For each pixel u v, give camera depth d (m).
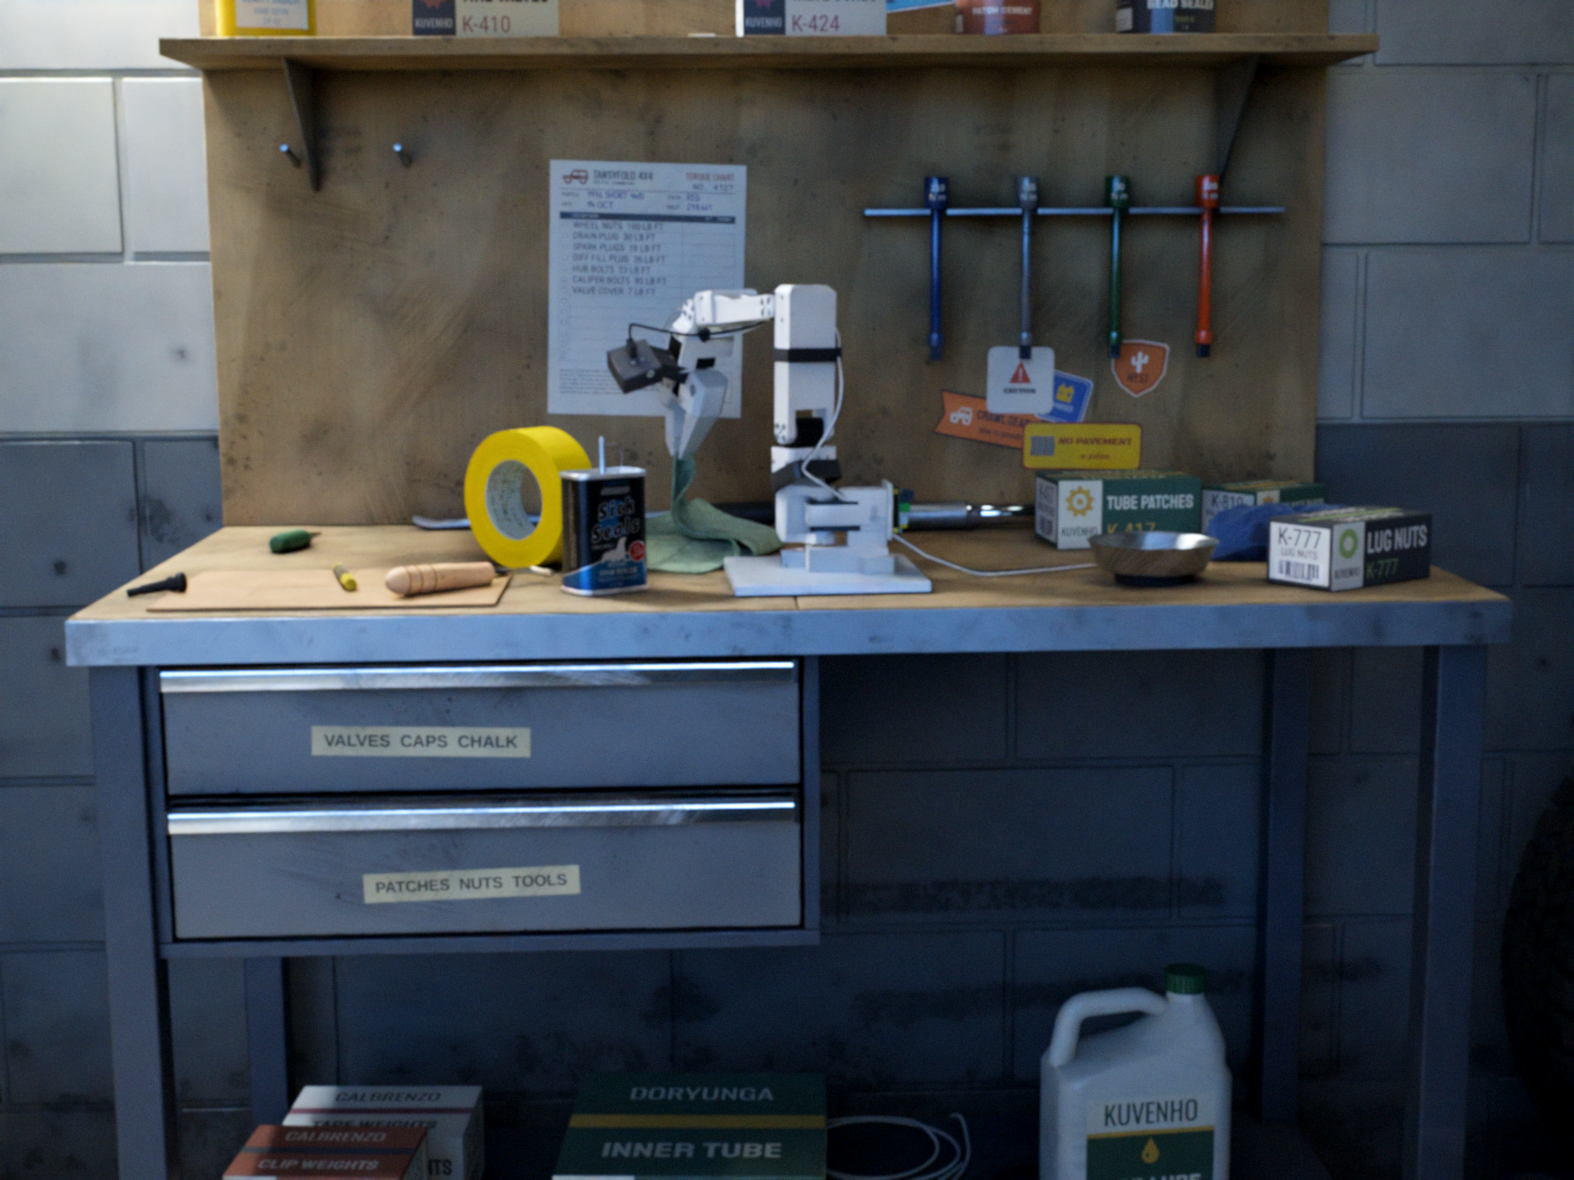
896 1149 2.429
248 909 1.865
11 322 2.366
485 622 1.792
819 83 2.325
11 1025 2.495
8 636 2.420
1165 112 2.346
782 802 1.841
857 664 2.470
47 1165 2.524
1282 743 2.421
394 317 2.345
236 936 1.870
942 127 2.338
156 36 2.325
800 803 1.939
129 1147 1.885
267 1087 2.433
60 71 2.330
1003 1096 2.561
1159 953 2.541
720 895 1.882
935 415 2.389
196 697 1.833
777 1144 2.086
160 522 2.409
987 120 2.339
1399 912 2.548
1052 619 1.813
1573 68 2.401
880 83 2.328
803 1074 2.263
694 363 2.075
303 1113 2.294
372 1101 2.325
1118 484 2.144
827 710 2.477
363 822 1.826
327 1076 2.522
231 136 2.307
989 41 2.148
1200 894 2.534
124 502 2.402
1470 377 2.448
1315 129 2.357
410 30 2.297
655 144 2.328
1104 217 2.362
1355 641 1.828
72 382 2.380
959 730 2.487
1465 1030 1.922
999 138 2.343
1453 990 1.916
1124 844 2.519
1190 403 2.399
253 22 2.173
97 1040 2.503
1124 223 2.364
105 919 1.851
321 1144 2.069
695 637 1.802
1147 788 2.509
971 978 2.537
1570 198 2.421
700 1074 2.265
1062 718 2.492
